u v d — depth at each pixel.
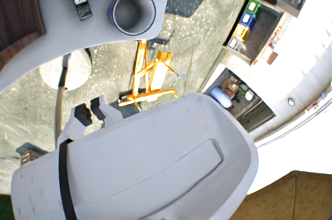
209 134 0.053
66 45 0.123
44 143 0.794
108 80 0.964
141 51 0.852
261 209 0.412
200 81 2.466
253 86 1.757
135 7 0.146
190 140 0.050
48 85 0.514
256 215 0.402
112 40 0.188
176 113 0.061
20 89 0.286
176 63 1.406
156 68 0.691
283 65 0.987
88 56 0.597
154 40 0.902
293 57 0.730
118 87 1.130
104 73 0.869
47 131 0.756
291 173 0.371
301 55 0.559
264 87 1.535
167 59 0.648
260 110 2.700
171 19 0.772
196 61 1.646
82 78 0.683
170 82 1.723
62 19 0.077
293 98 1.004
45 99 0.557
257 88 1.689
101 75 0.863
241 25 1.095
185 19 0.836
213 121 0.059
